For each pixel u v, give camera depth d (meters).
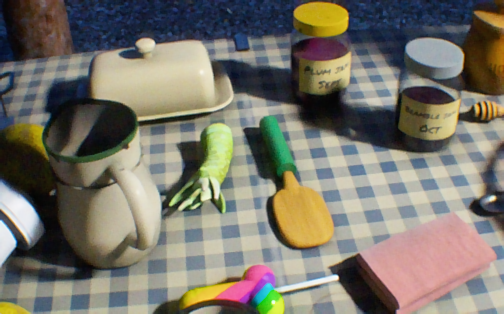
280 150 0.627
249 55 0.823
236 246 0.556
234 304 0.396
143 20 2.618
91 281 0.528
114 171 0.463
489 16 0.686
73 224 0.506
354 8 2.620
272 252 0.548
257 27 2.513
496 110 0.674
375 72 0.779
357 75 0.775
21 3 1.822
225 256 0.547
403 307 0.478
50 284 0.525
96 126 0.535
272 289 0.483
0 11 2.810
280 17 2.575
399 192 0.602
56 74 0.811
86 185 0.480
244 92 0.751
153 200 0.530
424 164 0.633
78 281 0.528
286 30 2.479
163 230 0.575
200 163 0.650
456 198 0.591
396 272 0.492
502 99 0.723
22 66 0.835
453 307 0.488
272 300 0.472
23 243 0.548
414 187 0.607
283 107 0.723
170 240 0.564
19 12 1.844
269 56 0.819
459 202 0.586
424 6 2.631
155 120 0.708
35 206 0.606
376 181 0.617
